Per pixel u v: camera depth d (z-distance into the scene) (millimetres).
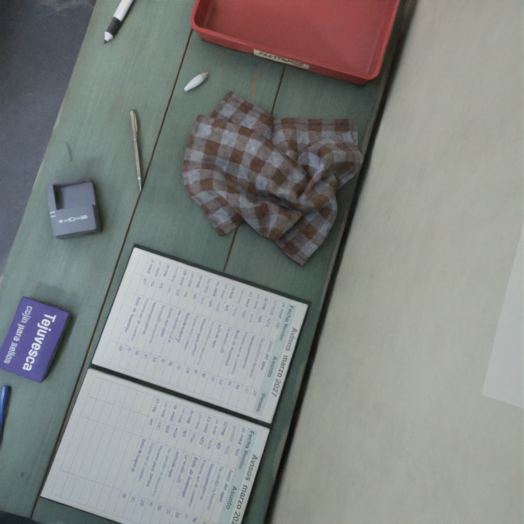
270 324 765
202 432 742
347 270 725
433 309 346
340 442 489
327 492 485
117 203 795
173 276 772
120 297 767
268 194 779
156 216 793
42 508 742
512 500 204
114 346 758
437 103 503
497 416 231
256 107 804
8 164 1558
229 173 796
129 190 798
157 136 809
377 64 779
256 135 773
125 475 734
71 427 741
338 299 729
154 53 824
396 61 863
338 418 524
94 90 816
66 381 762
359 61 824
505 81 344
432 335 334
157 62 822
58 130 807
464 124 400
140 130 809
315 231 774
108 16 830
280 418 760
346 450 460
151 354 758
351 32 830
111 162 802
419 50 685
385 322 453
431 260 380
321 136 806
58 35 1607
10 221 1538
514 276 250
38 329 754
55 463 735
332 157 748
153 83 818
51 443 752
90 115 811
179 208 795
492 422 234
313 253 789
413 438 317
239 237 791
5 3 1617
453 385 283
